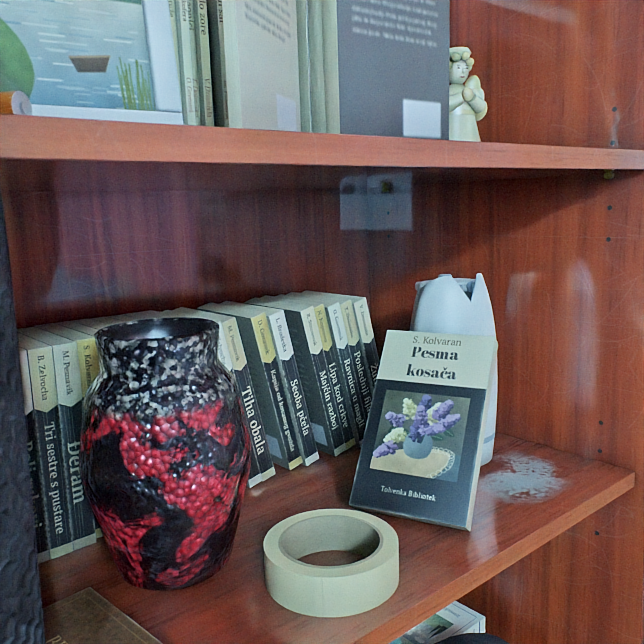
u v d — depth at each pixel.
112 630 0.426
